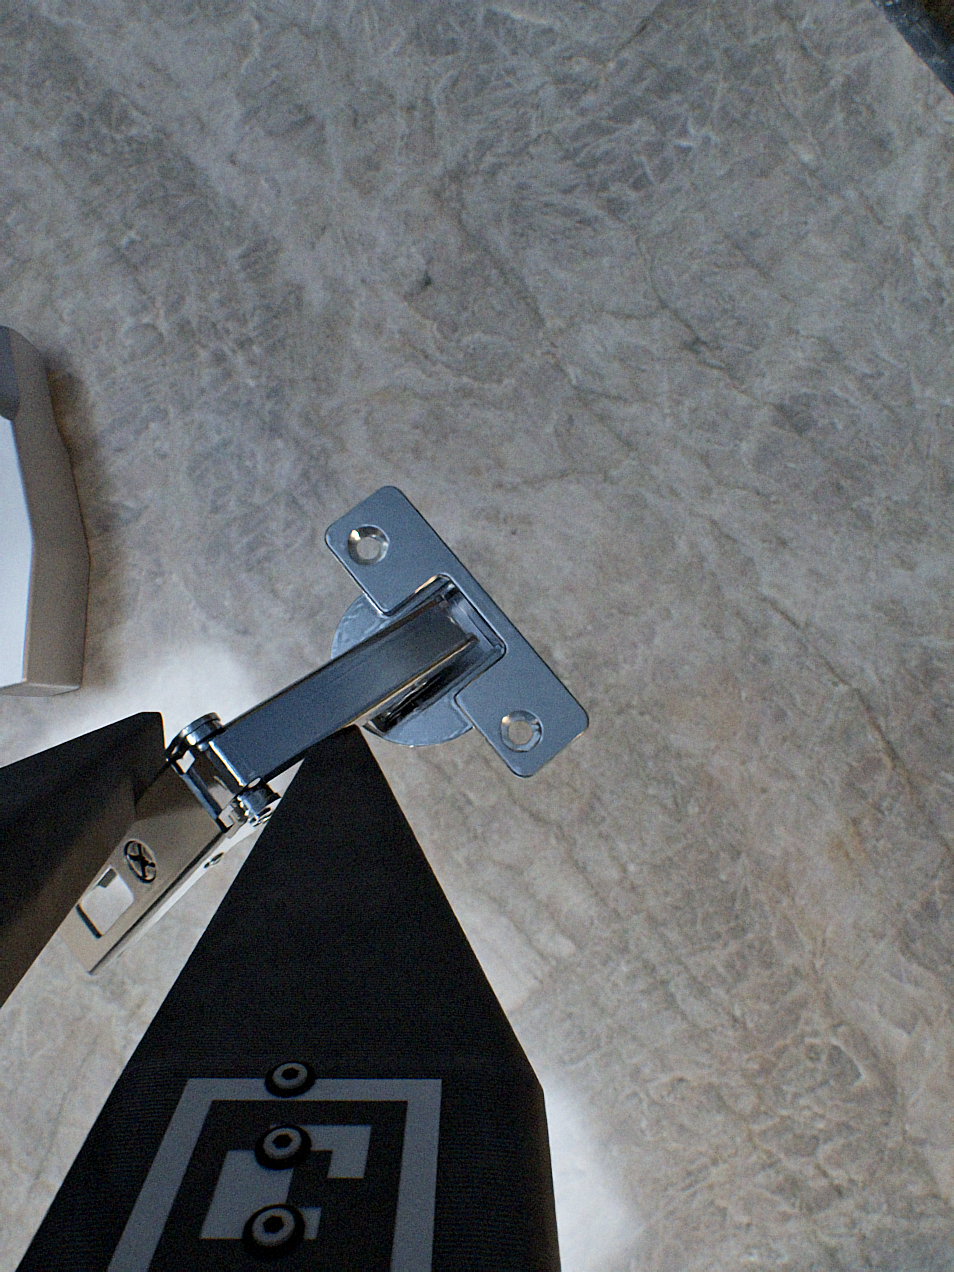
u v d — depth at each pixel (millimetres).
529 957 298
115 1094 66
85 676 304
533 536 311
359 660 163
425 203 321
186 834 152
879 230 323
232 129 323
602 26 329
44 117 322
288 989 78
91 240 318
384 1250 53
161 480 310
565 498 312
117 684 304
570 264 320
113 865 165
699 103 326
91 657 304
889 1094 295
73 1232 54
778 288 320
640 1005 297
